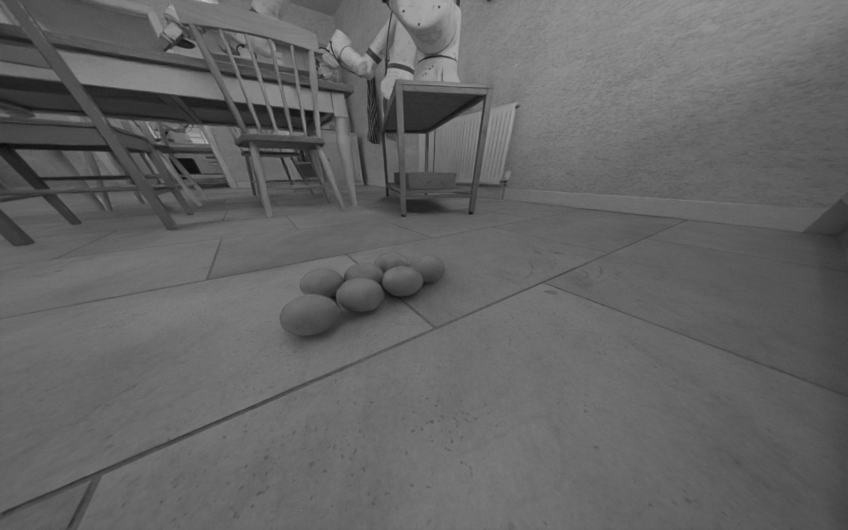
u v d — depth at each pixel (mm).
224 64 873
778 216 821
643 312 360
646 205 1091
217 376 253
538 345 294
